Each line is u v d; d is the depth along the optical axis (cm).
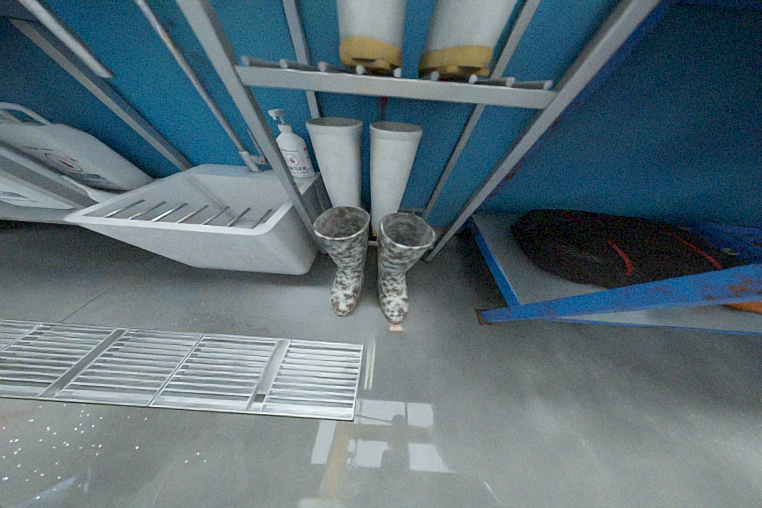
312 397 39.5
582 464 34.2
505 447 35.2
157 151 61.0
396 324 52.2
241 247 42.8
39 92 46.7
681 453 36.1
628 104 41.1
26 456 31.0
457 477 32.1
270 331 48.6
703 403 42.5
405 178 38.0
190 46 37.0
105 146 53.8
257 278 61.1
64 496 28.4
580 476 33.1
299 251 54.0
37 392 38.6
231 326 49.0
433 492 30.8
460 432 36.4
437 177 63.3
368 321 52.3
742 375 47.5
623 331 54.8
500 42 33.8
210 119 50.1
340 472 31.8
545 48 34.1
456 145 50.8
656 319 40.8
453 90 21.2
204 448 32.9
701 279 19.1
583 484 32.4
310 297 57.0
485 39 18.7
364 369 43.4
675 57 34.1
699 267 37.7
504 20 18.2
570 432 37.4
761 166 52.2
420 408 38.8
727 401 43.0
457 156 53.3
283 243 44.2
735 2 26.4
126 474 30.3
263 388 48.8
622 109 42.0
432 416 37.9
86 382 38.9
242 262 53.6
